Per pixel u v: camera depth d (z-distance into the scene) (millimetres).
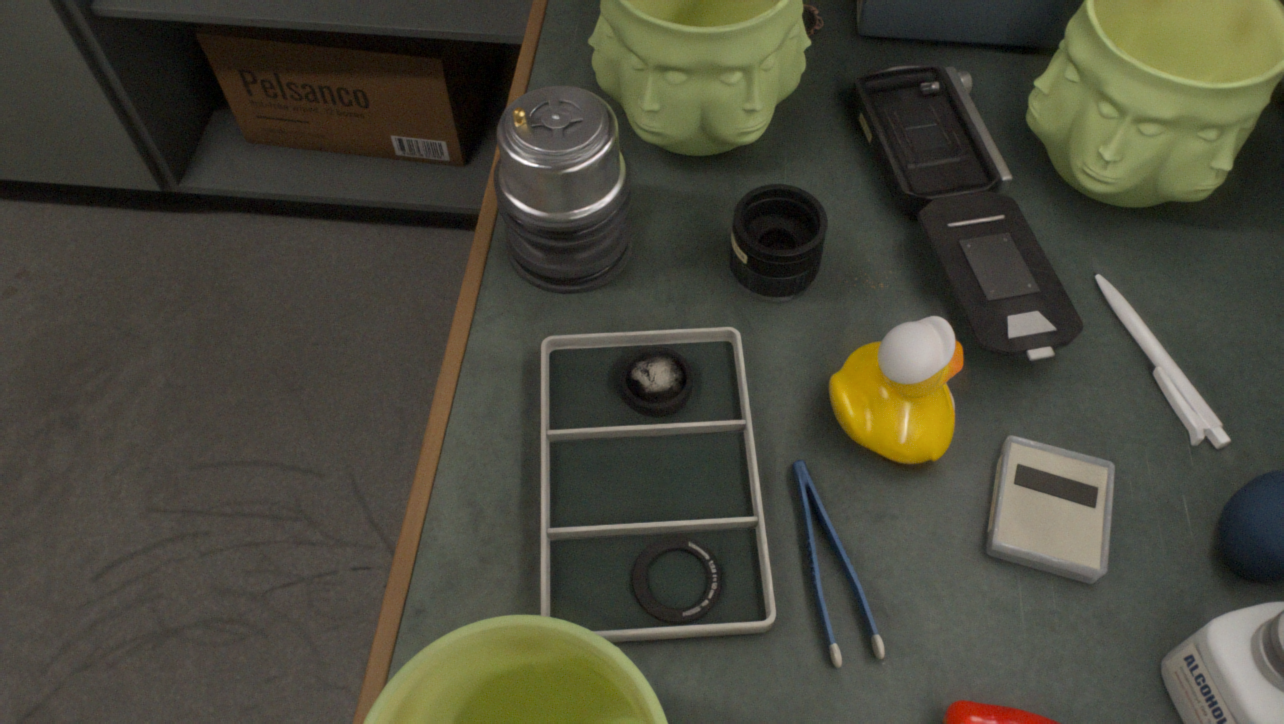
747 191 757
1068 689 560
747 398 641
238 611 1463
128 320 1738
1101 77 666
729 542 600
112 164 1702
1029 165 773
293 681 1410
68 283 1780
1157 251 729
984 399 661
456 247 1830
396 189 1760
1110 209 750
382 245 1831
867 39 850
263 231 1847
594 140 622
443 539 605
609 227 668
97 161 1699
